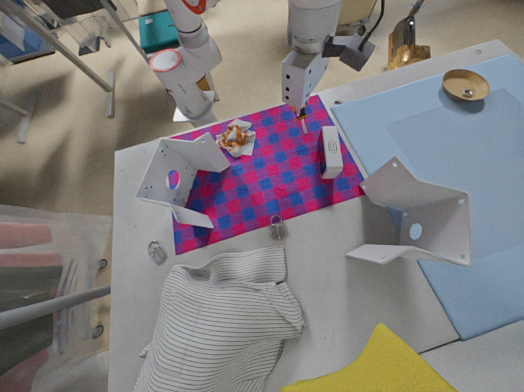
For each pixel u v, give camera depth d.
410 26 1.430
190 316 0.351
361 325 0.390
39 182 1.641
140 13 1.431
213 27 2.290
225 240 0.474
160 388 0.299
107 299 1.254
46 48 2.286
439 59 0.645
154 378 0.307
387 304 0.400
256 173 0.536
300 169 0.530
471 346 0.351
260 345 0.365
